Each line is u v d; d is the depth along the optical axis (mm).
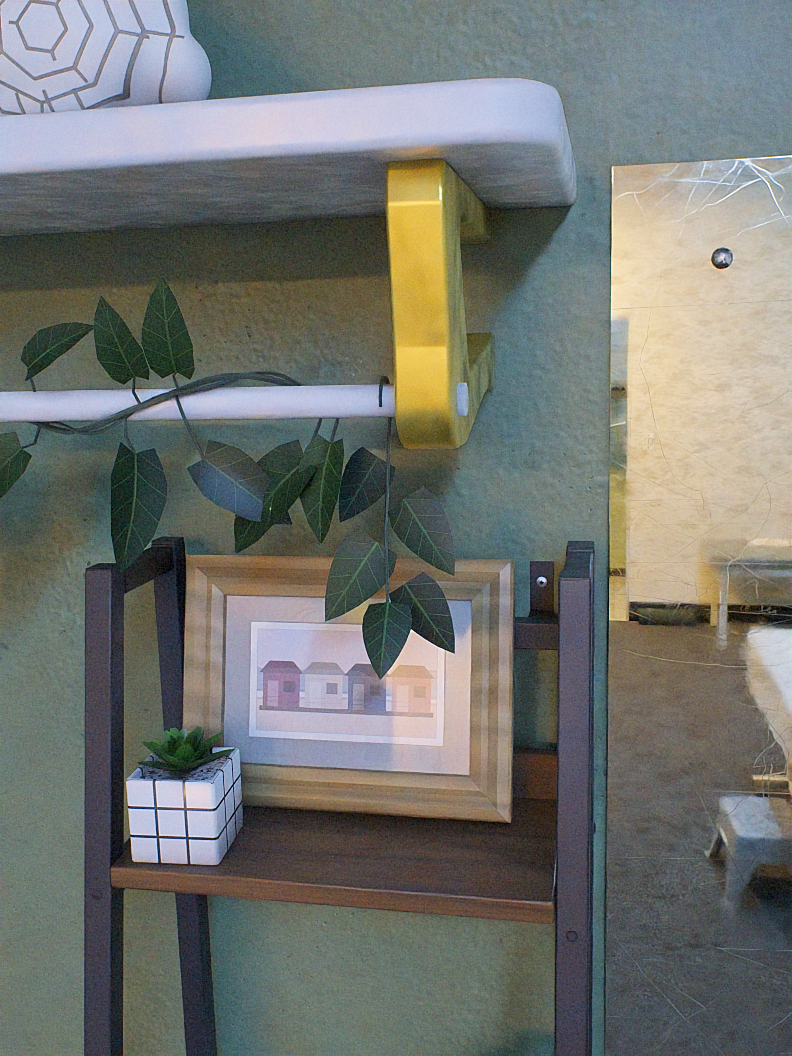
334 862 670
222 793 677
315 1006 874
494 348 749
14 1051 945
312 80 742
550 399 748
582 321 734
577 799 614
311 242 762
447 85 488
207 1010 840
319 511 598
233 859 677
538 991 831
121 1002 691
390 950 851
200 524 819
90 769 677
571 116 712
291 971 873
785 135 687
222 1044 899
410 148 501
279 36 741
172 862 672
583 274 728
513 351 747
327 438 786
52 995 926
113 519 597
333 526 797
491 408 757
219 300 784
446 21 717
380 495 615
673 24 689
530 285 737
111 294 800
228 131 511
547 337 741
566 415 748
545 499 761
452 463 770
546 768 750
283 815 740
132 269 793
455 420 568
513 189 637
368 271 758
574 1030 616
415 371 554
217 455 610
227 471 610
